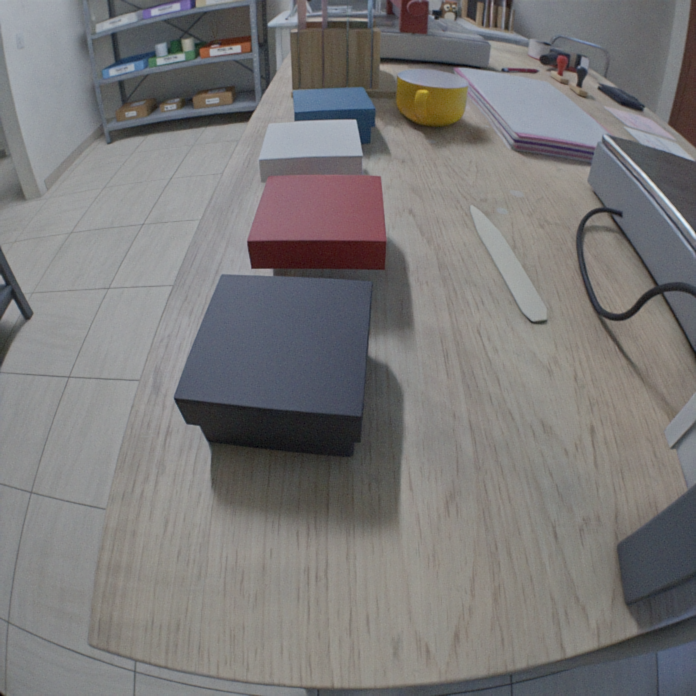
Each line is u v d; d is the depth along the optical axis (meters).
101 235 1.909
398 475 0.232
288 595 0.187
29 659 0.688
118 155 2.554
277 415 0.206
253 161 0.467
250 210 0.398
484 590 0.187
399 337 0.296
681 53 2.165
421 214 0.394
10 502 1.011
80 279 1.694
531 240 0.374
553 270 0.347
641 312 0.317
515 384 0.271
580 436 0.244
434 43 0.761
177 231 1.896
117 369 1.378
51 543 0.952
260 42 2.627
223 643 0.168
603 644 0.158
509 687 0.752
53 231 1.971
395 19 0.907
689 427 0.161
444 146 0.500
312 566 0.198
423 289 0.327
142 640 0.163
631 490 0.217
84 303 1.593
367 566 0.198
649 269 0.345
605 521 0.206
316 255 0.296
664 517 0.156
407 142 0.503
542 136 0.491
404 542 0.207
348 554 0.203
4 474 1.071
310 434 0.216
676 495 0.210
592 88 0.840
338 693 0.769
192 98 2.841
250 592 0.187
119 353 1.425
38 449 1.150
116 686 0.709
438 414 0.257
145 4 2.261
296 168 0.378
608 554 0.193
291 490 0.225
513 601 0.182
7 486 1.046
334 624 0.178
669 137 0.670
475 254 0.357
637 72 2.552
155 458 0.234
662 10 2.040
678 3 1.906
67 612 0.823
